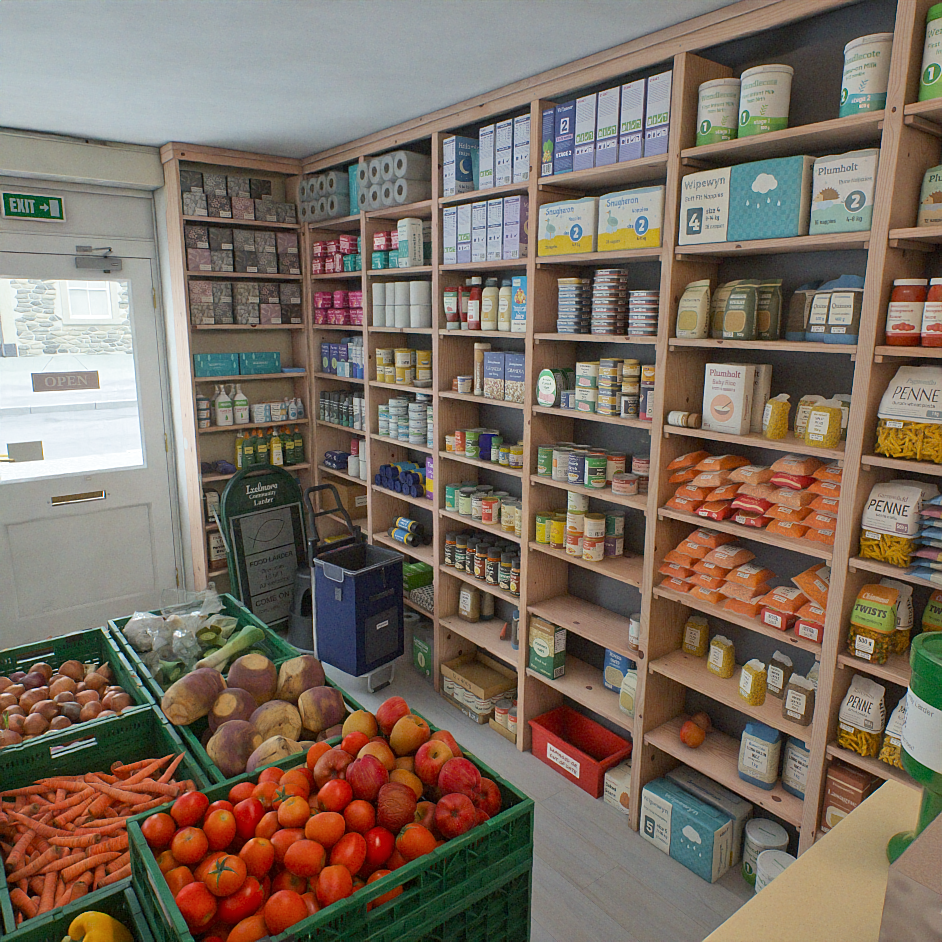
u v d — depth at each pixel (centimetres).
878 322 168.4
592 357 268.0
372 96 266.3
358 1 184.6
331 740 150.1
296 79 247.2
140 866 122.7
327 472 415.1
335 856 115.9
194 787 161.5
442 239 297.4
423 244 322.6
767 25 179.5
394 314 333.4
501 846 130.1
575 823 253.3
